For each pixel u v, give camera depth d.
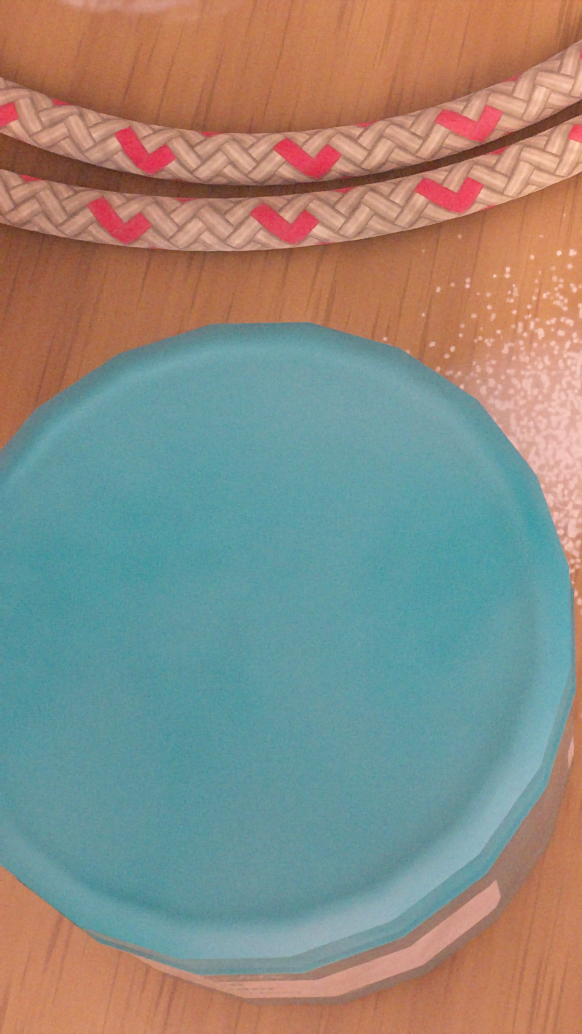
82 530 0.343
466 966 0.396
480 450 0.346
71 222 0.442
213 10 0.471
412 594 0.338
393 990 0.394
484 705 0.332
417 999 0.393
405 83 0.464
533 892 0.400
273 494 0.345
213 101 0.462
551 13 0.470
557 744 0.344
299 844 0.324
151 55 0.466
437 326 0.443
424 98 0.462
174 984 0.395
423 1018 0.392
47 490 0.345
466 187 0.443
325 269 0.447
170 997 0.394
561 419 0.434
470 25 0.469
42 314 0.444
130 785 0.328
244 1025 0.392
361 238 0.446
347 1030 0.392
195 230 0.441
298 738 0.330
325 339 0.354
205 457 0.347
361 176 0.455
